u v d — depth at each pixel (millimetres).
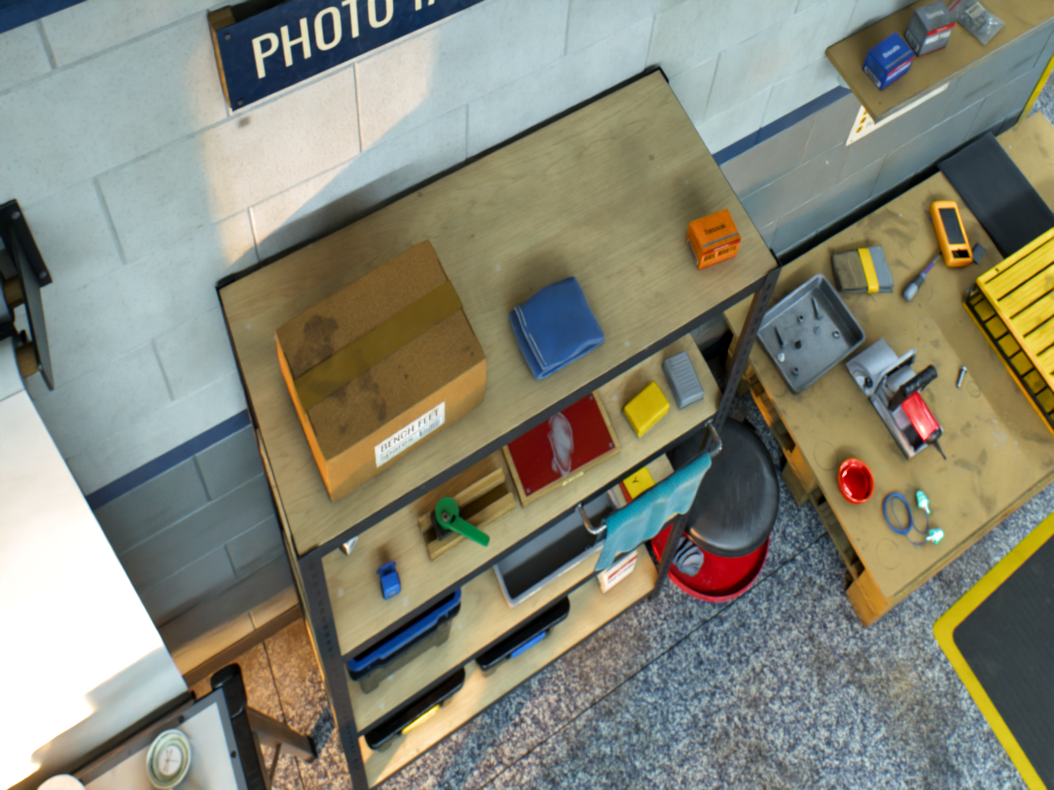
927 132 3505
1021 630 3297
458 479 2327
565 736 3065
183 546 2553
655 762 3043
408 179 2120
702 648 3216
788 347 3271
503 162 2175
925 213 3574
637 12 2186
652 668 3177
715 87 2556
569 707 3106
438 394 1764
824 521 3327
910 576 2926
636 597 3187
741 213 2144
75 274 1782
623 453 2382
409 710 2787
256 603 2977
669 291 2039
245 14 1630
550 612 2944
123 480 2240
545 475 2320
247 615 2996
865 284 3377
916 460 3106
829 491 3040
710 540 3021
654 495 2351
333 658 2094
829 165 3232
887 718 3143
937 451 3125
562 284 1989
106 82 1567
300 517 1768
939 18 2699
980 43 2777
